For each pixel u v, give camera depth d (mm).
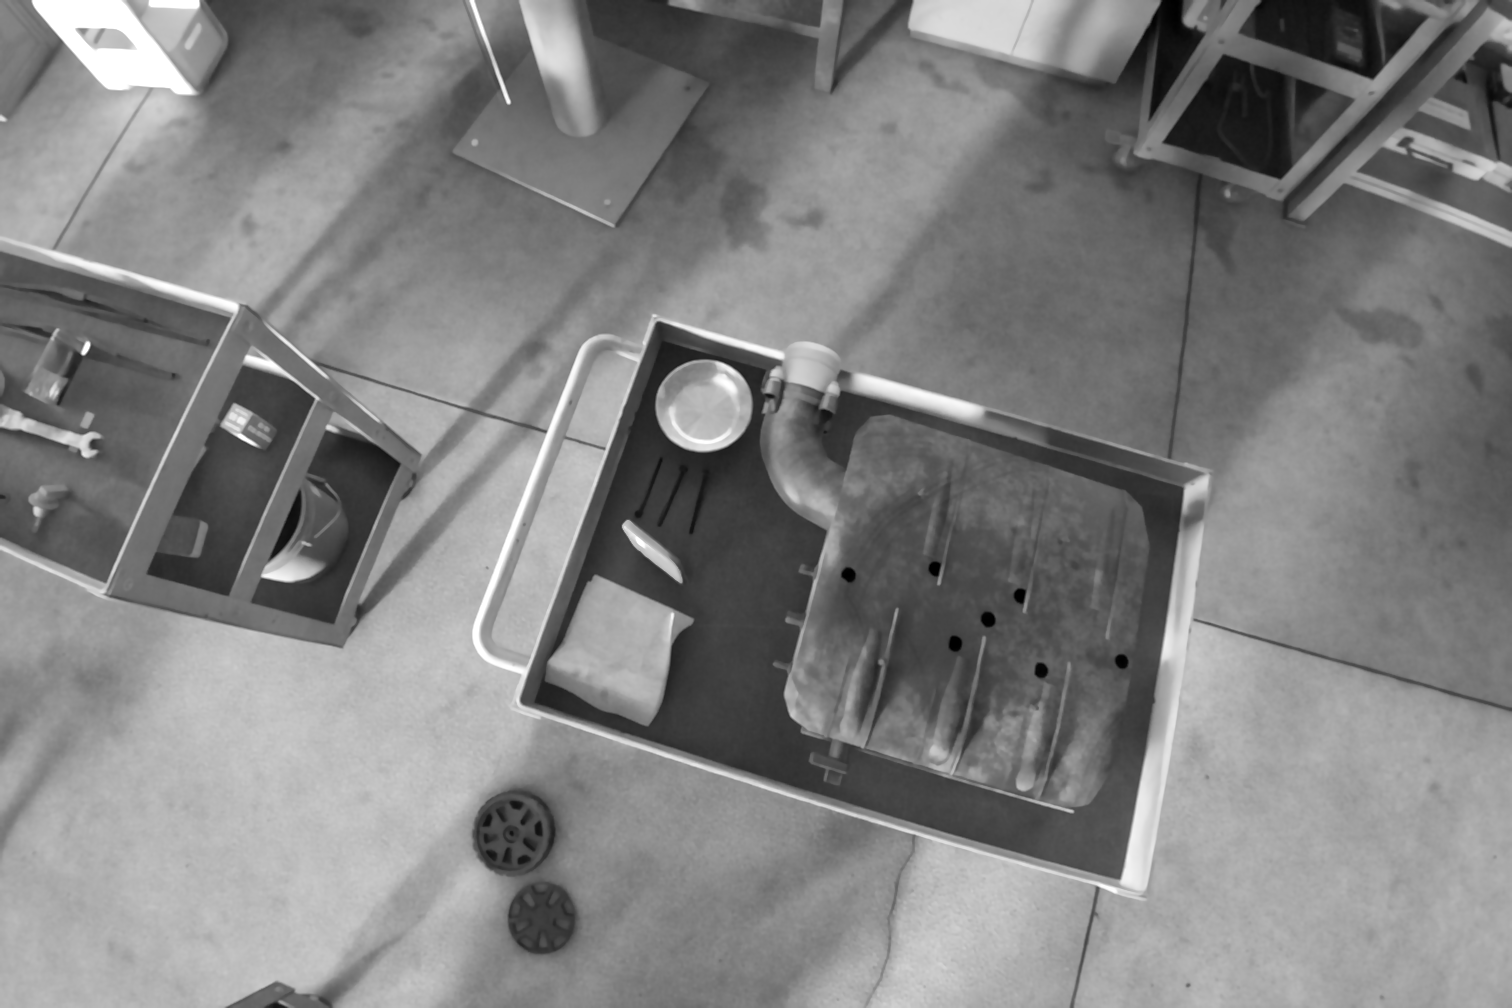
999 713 903
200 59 2274
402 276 2131
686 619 1070
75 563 1091
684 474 1131
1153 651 1059
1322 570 1895
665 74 2311
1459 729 1774
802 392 994
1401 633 1847
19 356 1190
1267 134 2117
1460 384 2045
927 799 1006
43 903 1654
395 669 1831
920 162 2236
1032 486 979
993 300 2108
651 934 1669
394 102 2304
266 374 1481
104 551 1097
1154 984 1628
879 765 1018
